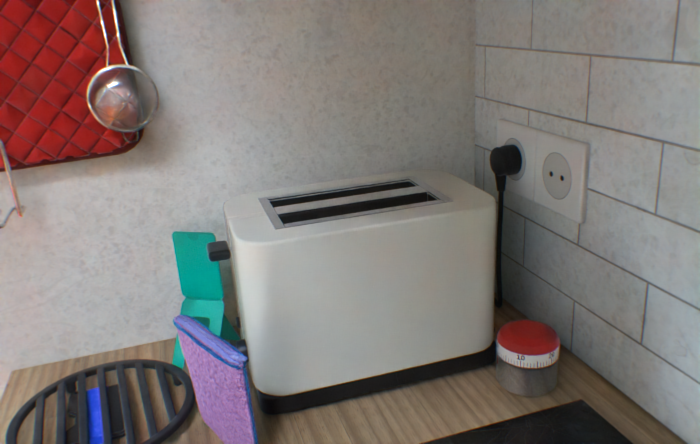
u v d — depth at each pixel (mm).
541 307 739
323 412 623
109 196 710
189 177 731
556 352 616
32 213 690
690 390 533
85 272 728
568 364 675
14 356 733
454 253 612
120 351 762
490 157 736
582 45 595
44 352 742
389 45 755
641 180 549
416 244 596
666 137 514
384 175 739
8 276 703
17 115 632
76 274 725
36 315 726
